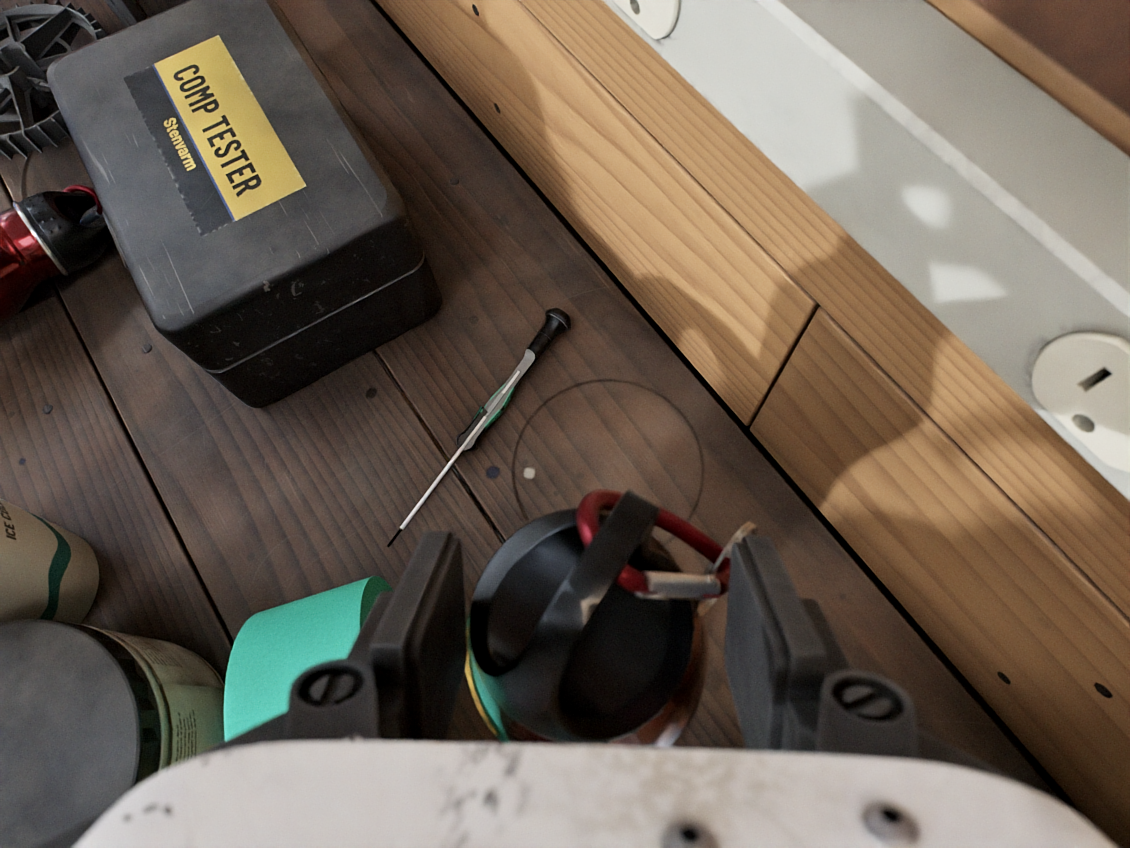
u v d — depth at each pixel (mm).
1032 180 145
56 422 423
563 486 393
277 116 370
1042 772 366
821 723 97
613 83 308
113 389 429
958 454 252
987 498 252
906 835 63
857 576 368
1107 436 154
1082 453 164
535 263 447
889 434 281
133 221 349
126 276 458
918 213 165
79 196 451
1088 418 160
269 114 370
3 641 290
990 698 336
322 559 385
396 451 406
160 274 337
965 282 165
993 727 340
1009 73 156
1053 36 146
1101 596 231
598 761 72
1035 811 67
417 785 70
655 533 382
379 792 69
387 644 110
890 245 179
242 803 69
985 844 64
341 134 363
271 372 390
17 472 412
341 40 525
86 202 456
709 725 346
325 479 402
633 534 125
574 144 378
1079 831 65
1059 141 149
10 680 284
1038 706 303
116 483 407
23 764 272
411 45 572
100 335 443
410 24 497
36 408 427
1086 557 226
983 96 154
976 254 158
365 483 400
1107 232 140
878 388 270
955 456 254
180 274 337
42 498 406
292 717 99
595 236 428
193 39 393
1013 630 286
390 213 345
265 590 380
